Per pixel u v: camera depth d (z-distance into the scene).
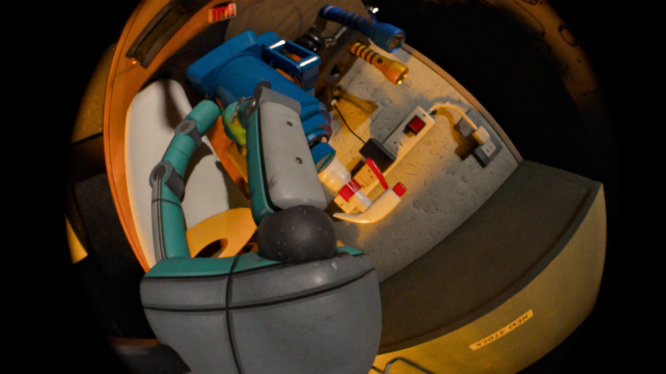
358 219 0.317
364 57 0.310
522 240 0.174
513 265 0.163
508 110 2.194
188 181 0.087
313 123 0.158
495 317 0.137
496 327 0.137
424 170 0.410
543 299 0.100
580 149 0.887
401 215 0.459
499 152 0.321
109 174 0.093
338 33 0.281
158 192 0.054
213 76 0.156
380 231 0.492
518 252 0.169
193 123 0.078
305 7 0.185
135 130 0.075
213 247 0.134
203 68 0.144
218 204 0.095
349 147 0.467
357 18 0.194
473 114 0.322
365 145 0.379
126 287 0.742
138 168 0.069
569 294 0.070
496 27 1.432
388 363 0.225
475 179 0.364
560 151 1.247
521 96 2.023
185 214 0.076
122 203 0.140
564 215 0.107
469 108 0.327
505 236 0.220
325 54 0.306
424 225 0.441
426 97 0.362
